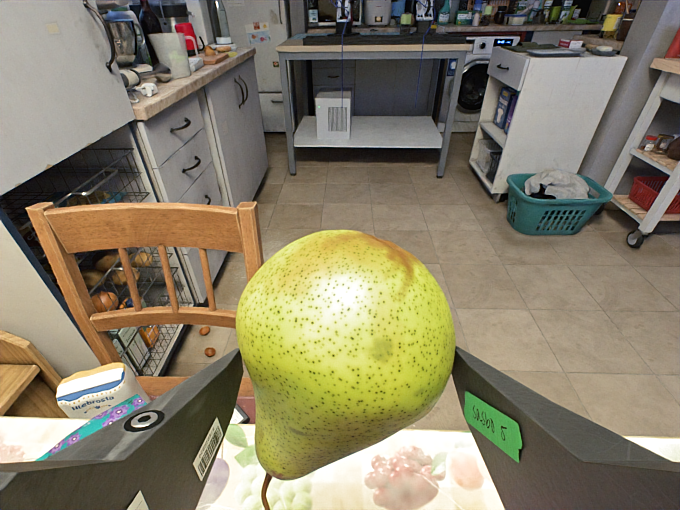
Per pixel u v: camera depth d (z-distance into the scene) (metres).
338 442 0.102
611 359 1.353
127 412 0.422
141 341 1.182
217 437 0.102
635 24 1.803
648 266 1.807
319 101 2.617
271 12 2.941
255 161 2.315
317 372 0.088
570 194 1.882
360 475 0.362
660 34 1.698
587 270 1.787
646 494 0.052
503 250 1.938
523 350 1.394
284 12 2.940
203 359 1.385
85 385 0.567
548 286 1.694
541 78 1.891
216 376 0.101
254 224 0.567
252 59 2.216
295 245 0.112
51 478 0.052
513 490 0.086
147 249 1.303
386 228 2.140
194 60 1.599
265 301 0.099
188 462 0.088
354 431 0.097
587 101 1.952
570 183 1.888
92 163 1.099
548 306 1.587
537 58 1.835
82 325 0.673
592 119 2.009
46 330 0.839
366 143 2.687
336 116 2.674
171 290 0.663
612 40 1.993
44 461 0.065
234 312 0.677
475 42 3.071
